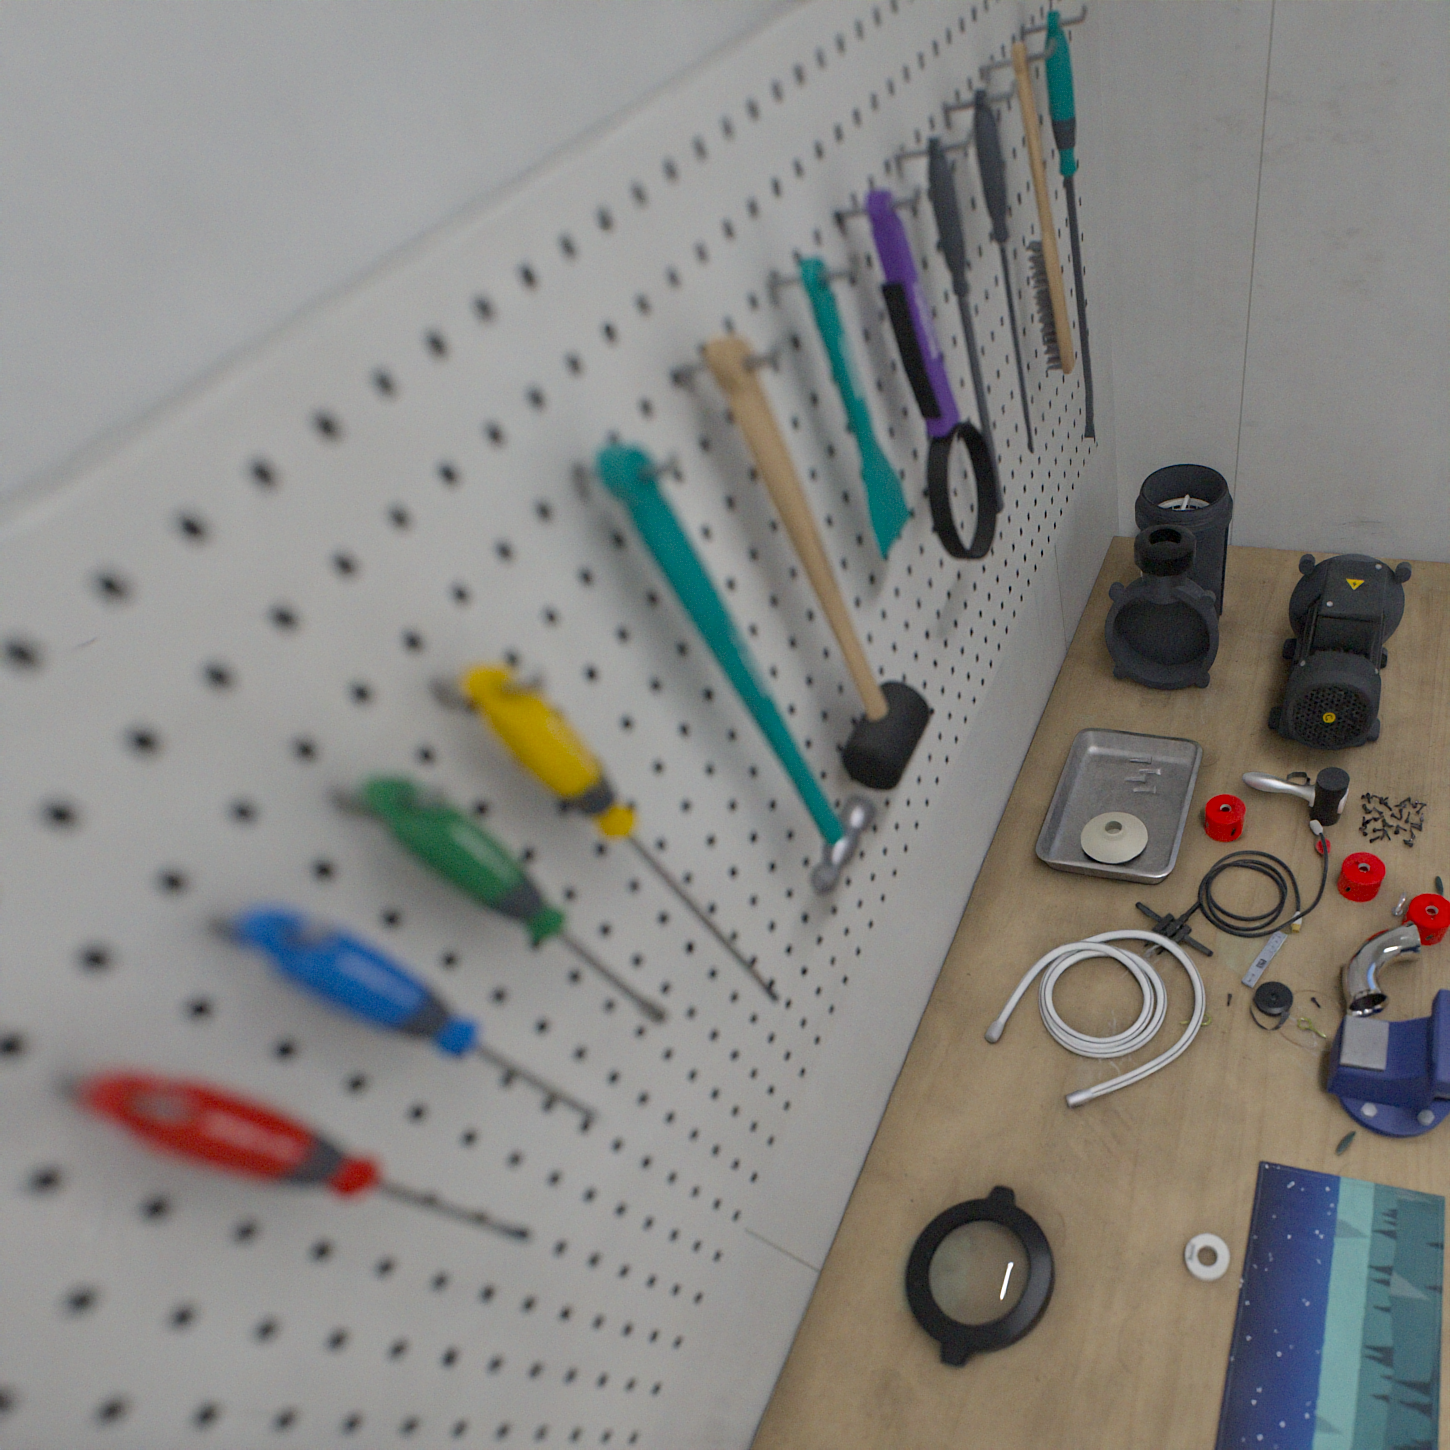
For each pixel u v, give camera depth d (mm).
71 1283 312
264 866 350
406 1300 448
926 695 946
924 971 1147
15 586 269
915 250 759
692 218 508
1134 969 1155
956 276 761
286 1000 366
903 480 811
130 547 294
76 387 290
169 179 303
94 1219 316
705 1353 782
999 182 795
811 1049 831
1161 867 1261
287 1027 369
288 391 330
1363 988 1076
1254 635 1532
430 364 379
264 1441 389
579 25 442
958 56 773
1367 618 1161
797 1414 905
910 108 712
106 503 286
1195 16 1132
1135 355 1495
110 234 292
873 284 705
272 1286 381
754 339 578
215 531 315
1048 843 1276
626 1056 579
